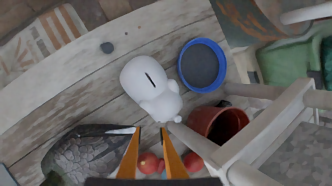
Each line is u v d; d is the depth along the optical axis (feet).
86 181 0.284
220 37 1.879
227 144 0.957
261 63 3.408
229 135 1.779
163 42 1.670
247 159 0.919
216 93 1.973
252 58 3.446
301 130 1.005
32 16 2.972
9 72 2.487
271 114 0.971
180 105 1.358
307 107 1.090
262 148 0.952
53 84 1.380
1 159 1.264
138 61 1.245
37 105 1.352
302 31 1.769
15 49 2.462
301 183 0.707
